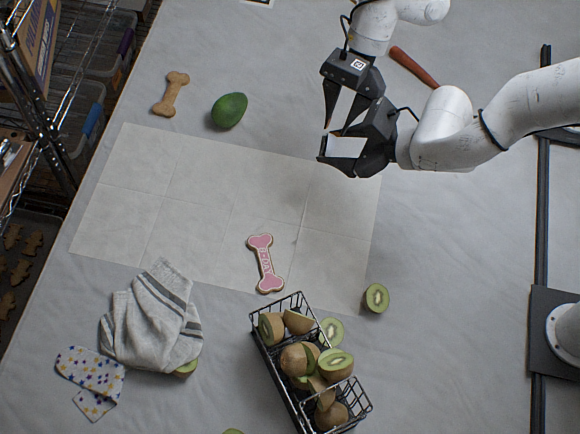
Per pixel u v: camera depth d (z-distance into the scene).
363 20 1.027
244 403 1.113
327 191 1.331
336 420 1.013
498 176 1.364
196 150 1.371
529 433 1.104
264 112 1.428
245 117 1.419
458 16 1.597
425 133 0.943
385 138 1.044
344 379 0.976
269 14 1.578
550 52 1.519
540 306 1.193
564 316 1.134
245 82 1.469
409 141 1.056
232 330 1.177
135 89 1.448
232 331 1.176
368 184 1.343
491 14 1.604
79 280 1.215
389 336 1.181
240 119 1.384
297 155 1.374
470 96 1.471
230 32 1.544
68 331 1.166
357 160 1.117
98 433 1.080
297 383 1.049
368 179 1.349
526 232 1.299
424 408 1.119
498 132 0.865
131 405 1.105
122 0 2.089
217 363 1.146
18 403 1.100
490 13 1.606
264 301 1.207
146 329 1.144
